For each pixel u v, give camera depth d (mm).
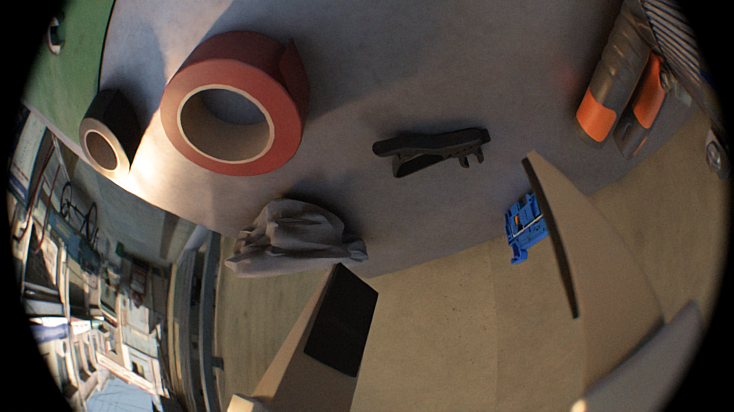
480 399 170
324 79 88
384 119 105
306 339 65
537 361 152
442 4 62
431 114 102
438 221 180
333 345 68
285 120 79
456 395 189
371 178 138
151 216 1947
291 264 143
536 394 133
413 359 240
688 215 50
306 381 57
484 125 106
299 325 70
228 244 824
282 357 61
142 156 111
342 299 79
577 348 128
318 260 149
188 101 75
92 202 1717
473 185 144
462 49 76
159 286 3827
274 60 68
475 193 151
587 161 121
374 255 233
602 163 121
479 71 83
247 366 483
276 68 68
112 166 89
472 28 68
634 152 78
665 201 88
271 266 140
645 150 100
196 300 3557
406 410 214
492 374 176
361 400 257
